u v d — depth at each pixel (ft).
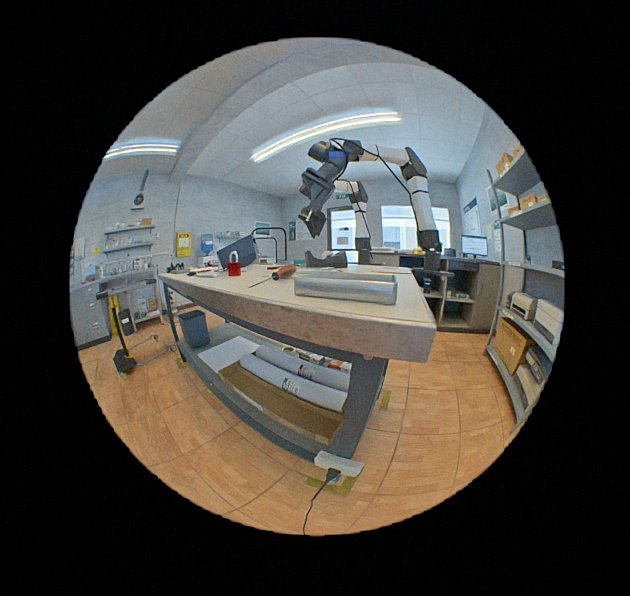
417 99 1.778
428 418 1.788
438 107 1.622
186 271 2.330
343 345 0.458
